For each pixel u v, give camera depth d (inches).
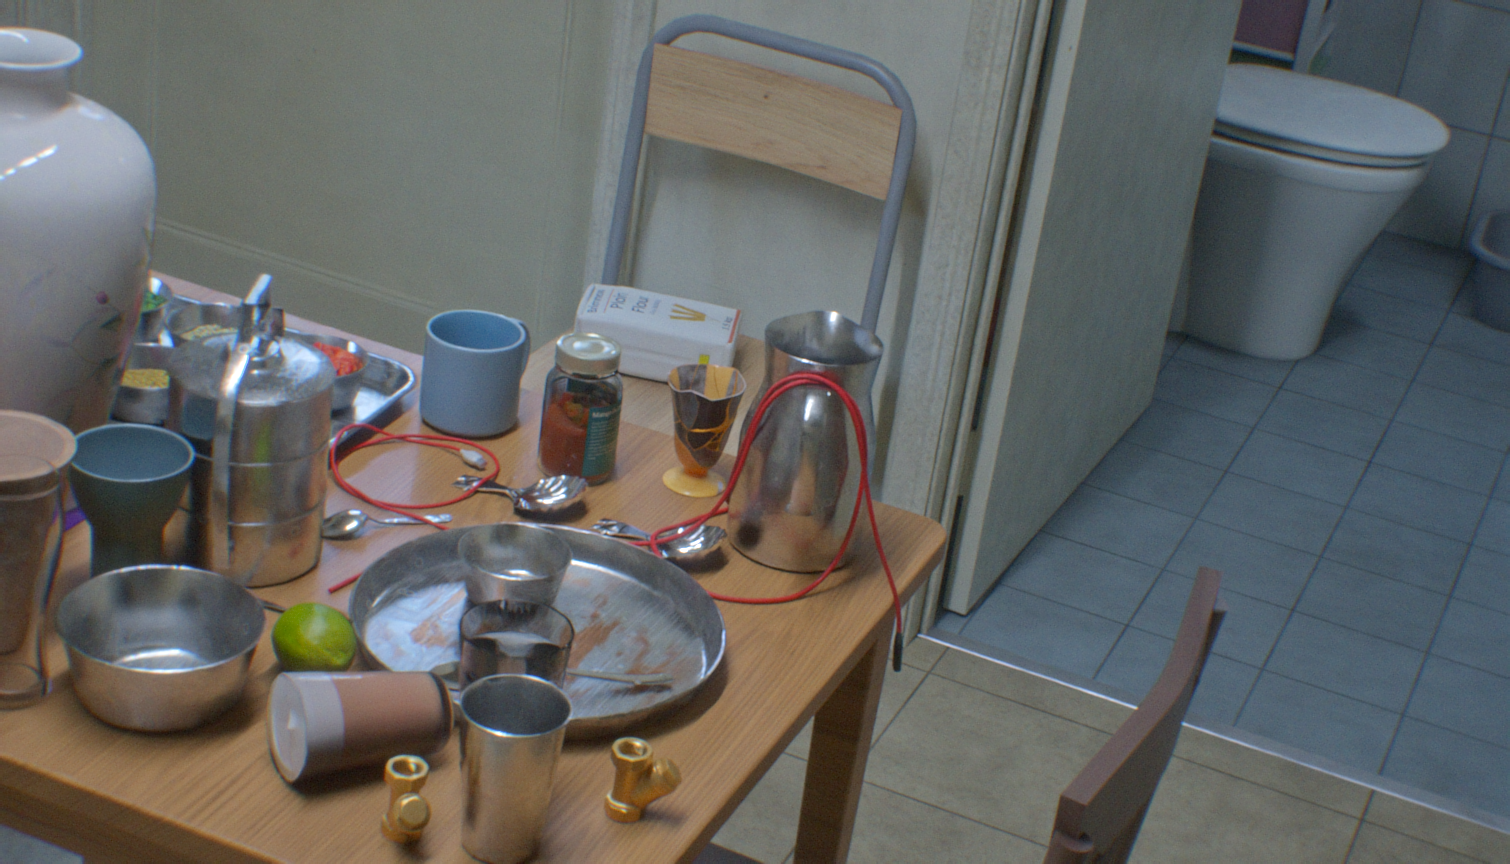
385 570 78.92
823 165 126.08
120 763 69.15
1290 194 174.60
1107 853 70.24
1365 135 173.87
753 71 125.93
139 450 76.75
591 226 136.43
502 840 66.84
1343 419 174.48
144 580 73.52
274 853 66.49
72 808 68.49
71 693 71.82
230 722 71.56
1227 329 182.21
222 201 151.72
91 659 68.88
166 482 74.06
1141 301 159.44
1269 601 149.40
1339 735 136.87
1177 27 145.95
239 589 73.25
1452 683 143.66
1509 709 141.92
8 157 73.63
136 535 74.95
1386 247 206.40
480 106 142.26
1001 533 144.32
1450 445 172.98
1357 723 138.26
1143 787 69.60
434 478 86.12
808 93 125.17
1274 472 165.37
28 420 73.14
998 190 128.54
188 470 74.86
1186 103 154.01
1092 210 140.85
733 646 78.91
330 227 149.30
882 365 133.02
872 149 124.36
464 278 146.86
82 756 69.21
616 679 75.58
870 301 125.86
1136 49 138.86
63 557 78.32
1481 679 144.53
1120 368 159.80
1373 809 130.78
